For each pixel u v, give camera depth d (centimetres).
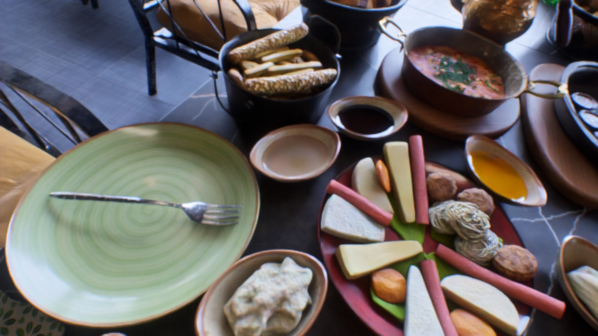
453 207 35.1
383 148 40.1
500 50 53.2
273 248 33.4
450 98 45.3
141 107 143.3
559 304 28.7
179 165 37.5
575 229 39.9
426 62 53.2
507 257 32.3
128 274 29.4
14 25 167.8
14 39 160.9
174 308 26.4
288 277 27.9
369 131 43.5
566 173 43.1
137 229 32.1
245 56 44.0
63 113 56.2
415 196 37.5
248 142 42.0
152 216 33.1
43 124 130.6
